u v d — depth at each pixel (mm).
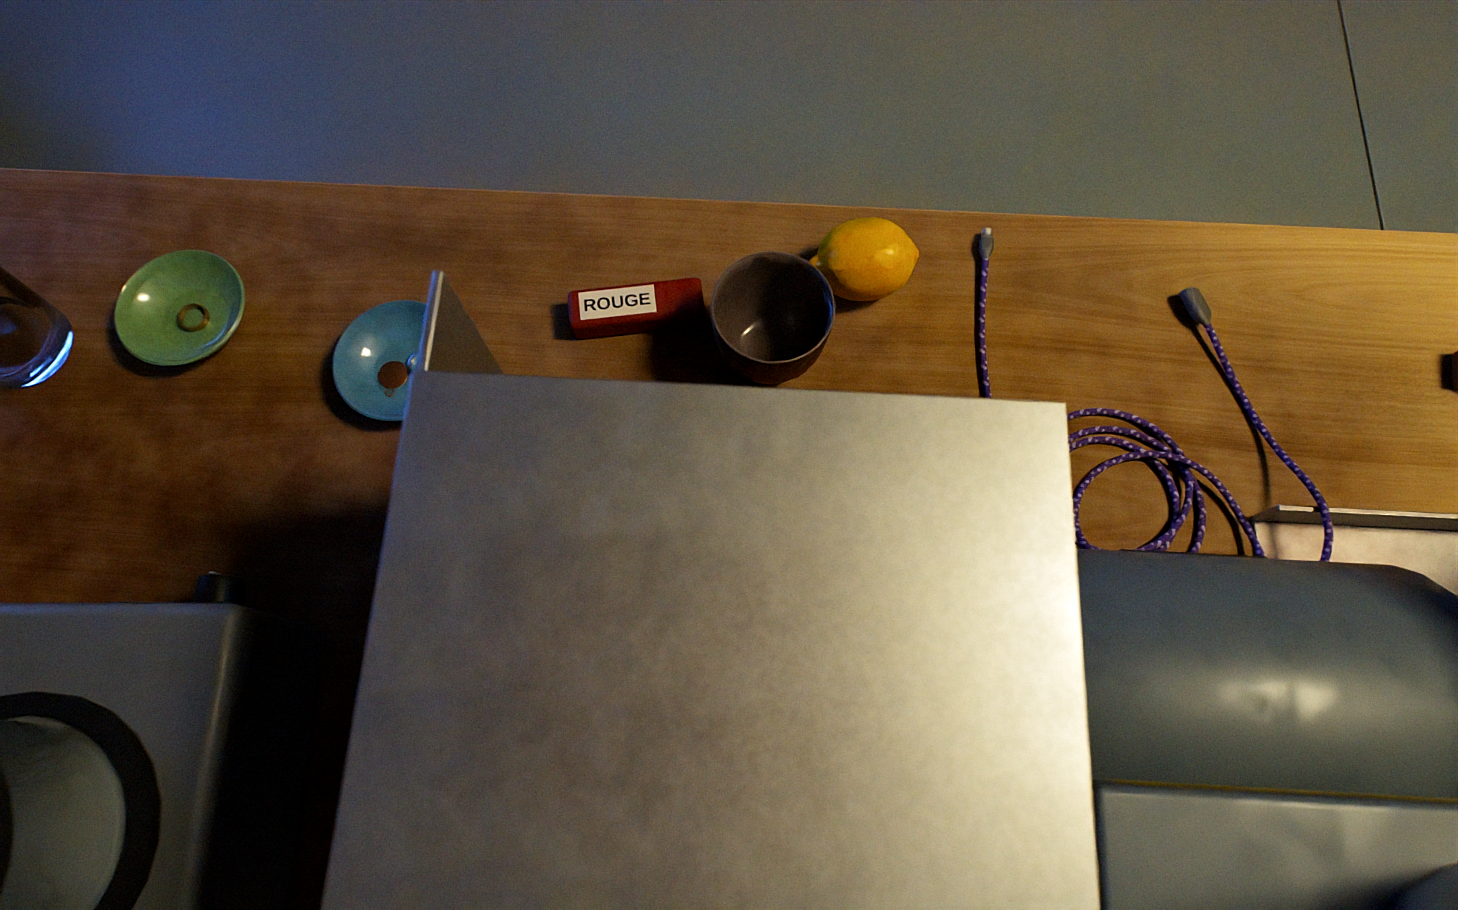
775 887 248
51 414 580
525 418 290
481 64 1759
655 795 255
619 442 287
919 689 264
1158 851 250
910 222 619
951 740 259
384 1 1806
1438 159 1685
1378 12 1788
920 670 265
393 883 249
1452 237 614
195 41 1778
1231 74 1745
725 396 292
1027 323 596
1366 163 1683
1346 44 1770
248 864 441
